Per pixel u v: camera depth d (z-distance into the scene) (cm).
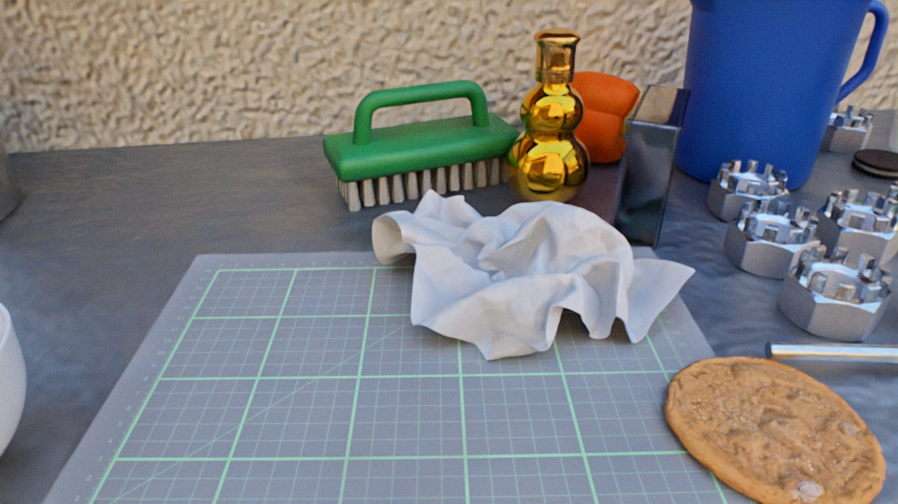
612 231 33.7
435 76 59.3
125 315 35.0
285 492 24.1
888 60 62.6
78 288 37.5
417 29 56.9
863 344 29.3
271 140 59.4
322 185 50.0
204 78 57.3
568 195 43.8
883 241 36.7
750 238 36.7
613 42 59.2
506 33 57.8
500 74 59.8
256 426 27.1
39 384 30.0
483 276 34.2
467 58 58.7
